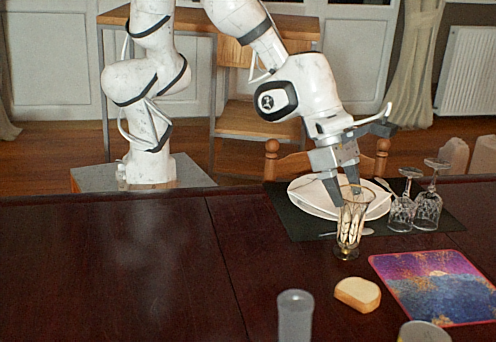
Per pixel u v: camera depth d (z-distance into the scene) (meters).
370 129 1.039
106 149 2.756
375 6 4.086
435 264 1.160
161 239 1.190
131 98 1.364
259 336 0.928
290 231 1.248
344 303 1.023
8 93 3.773
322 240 1.224
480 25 4.174
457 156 3.254
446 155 3.328
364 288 1.031
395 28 4.192
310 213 1.288
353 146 1.132
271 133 2.627
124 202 1.333
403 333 0.806
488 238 1.275
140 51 3.849
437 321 0.989
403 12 4.062
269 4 3.886
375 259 1.164
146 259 1.117
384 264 1.149
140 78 1.353
